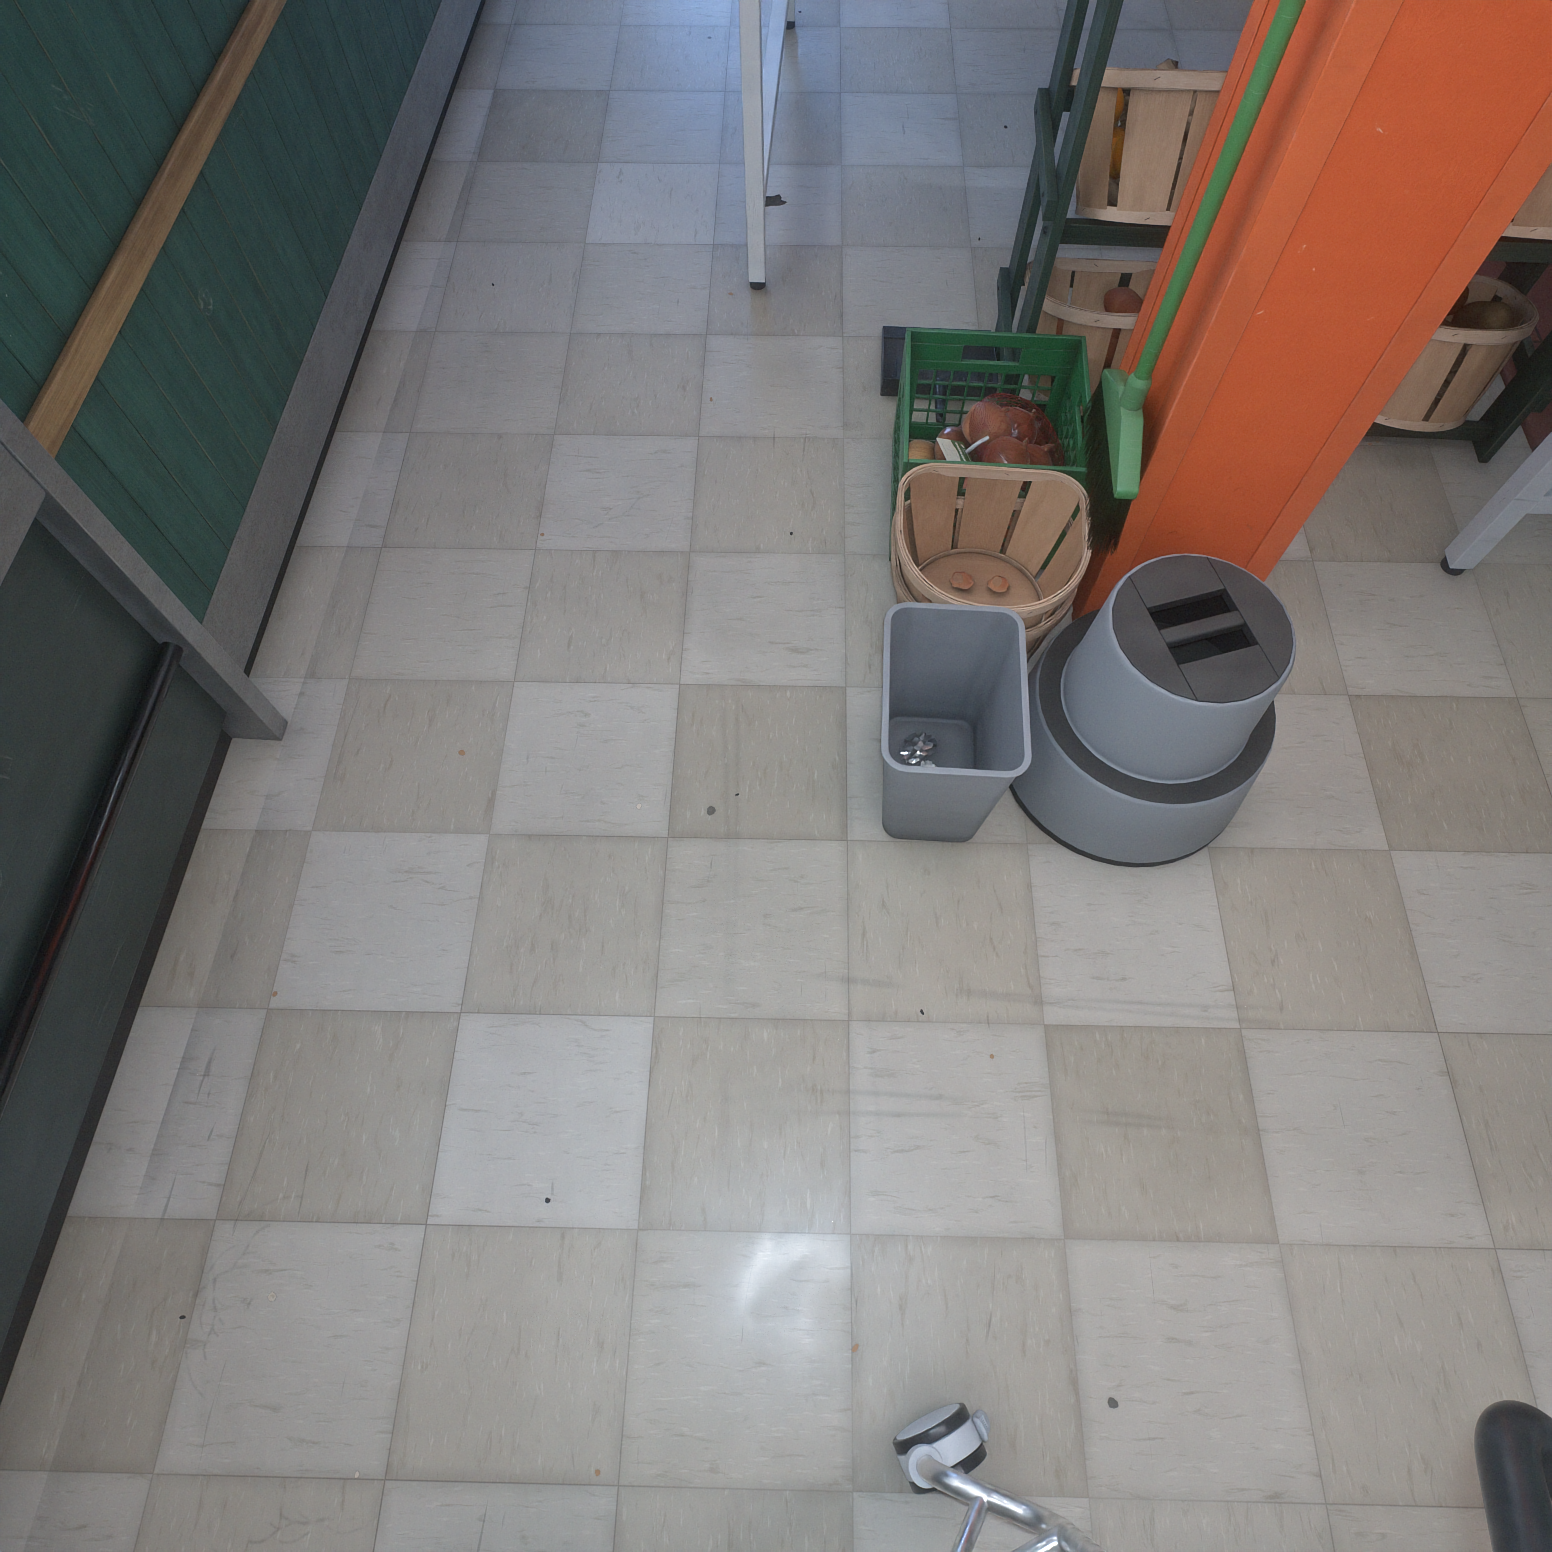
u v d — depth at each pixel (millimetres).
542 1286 1424
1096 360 1951
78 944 1401
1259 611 1447
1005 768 1552
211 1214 1467
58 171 1288
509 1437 1345
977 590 1849
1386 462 2098
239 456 1717
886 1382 1371
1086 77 1510
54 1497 1317
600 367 2227
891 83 2693
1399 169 1106
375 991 1611
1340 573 1972
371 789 1770
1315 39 1049
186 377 1565
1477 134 1069
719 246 2404
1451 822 1736
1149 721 1445
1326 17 1027
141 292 1453
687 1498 1314
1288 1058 1561
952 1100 1534
